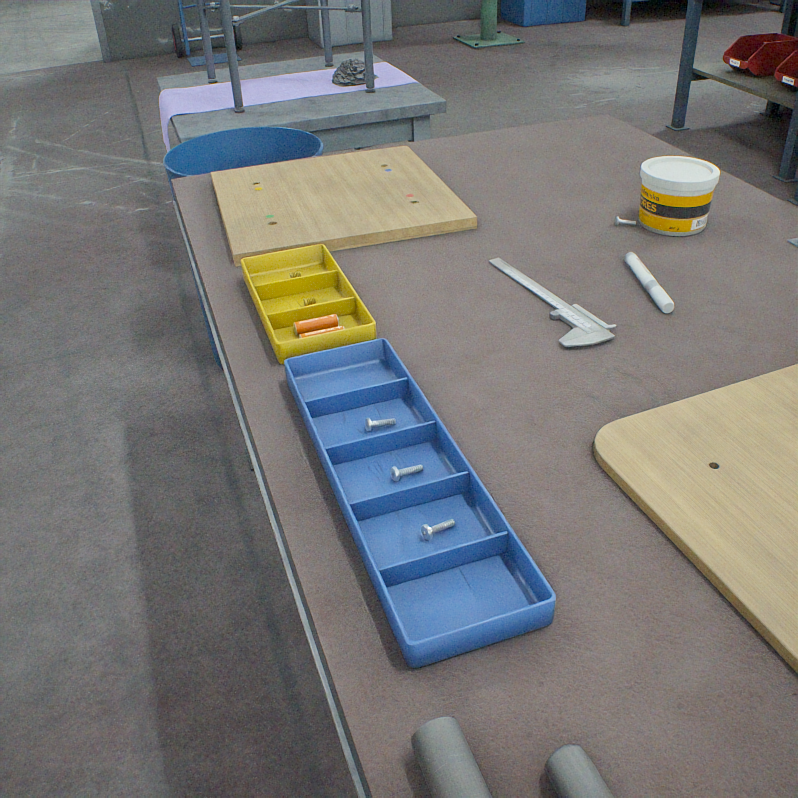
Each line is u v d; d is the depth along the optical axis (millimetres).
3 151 3453
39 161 3304
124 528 1481
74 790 1061
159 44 4911
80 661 1237
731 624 549
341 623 565
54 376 1921
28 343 2057
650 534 623
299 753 1099
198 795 1052
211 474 1599
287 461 715
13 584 1374
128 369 1933
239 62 4655
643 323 887
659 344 850
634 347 847
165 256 2458
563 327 886
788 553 584
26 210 2843
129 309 2185
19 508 1536
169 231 2617
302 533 640
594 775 441
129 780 1072
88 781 1072
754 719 488
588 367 819
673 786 456
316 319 886
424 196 1174
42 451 1681
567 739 485
